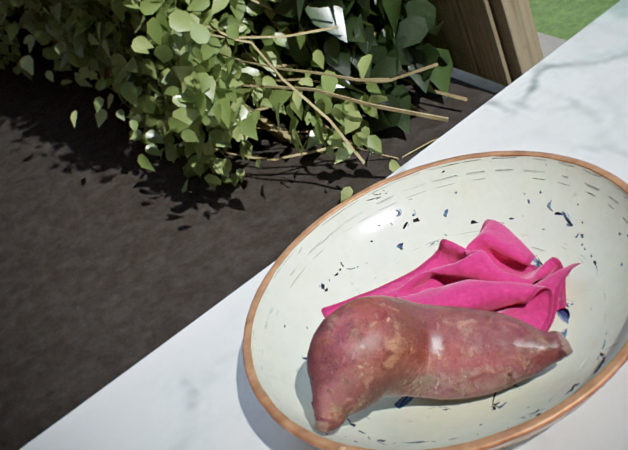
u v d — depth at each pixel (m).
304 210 2.473
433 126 2.592
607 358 0.671
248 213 2.541
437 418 0.704
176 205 2.682
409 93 2.764
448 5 2.572
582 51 1.062
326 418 0.664
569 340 0.724
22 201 2.983
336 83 2.332
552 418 0.607
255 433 0.766
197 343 0.876
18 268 2.680
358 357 0.660
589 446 0.655
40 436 0.837
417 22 2.525
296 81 2.685
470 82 2.724
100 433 0.818
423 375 0.682
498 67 2.546
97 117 2.888
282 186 2.591
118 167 2.958
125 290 2.438
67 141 3.213
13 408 2.198
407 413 0.718
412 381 0.684
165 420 0.808
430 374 0.682
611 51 1.044
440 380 0.684
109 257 2.580
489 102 1.040
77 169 3.033
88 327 2.362
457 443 0.662
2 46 3.513
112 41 2.659
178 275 2.420
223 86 2.313
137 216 2.700
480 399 0.707
